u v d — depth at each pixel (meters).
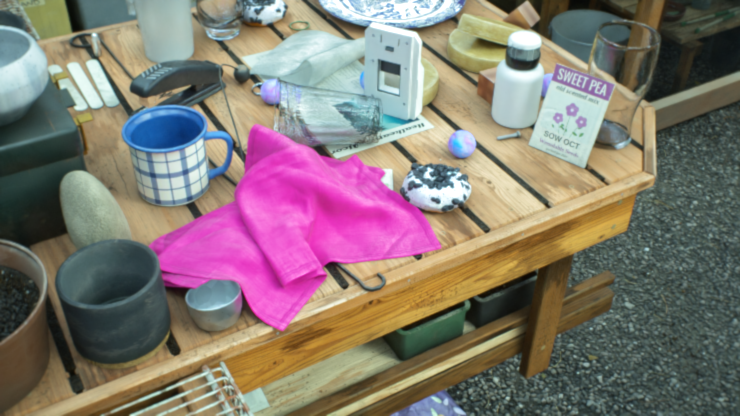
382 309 0.932
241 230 0.895
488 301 1.127
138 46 1.297
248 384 0.883
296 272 0.860
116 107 1.153
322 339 0.906
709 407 1.761
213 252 0.870
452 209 0.976
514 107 1.104
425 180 0.973
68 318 0.754
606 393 1.784
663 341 1.900
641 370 1.834
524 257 1.025
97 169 1.037
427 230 0.950
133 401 0.806
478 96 1.194
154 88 1.082
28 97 0.844
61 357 0.795
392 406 1.105
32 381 0.752
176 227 0.950
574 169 1.054
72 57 1.265
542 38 1.342
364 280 0.889
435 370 1.116
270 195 0.914
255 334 0.822
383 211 0.950
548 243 1.035
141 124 0.982
